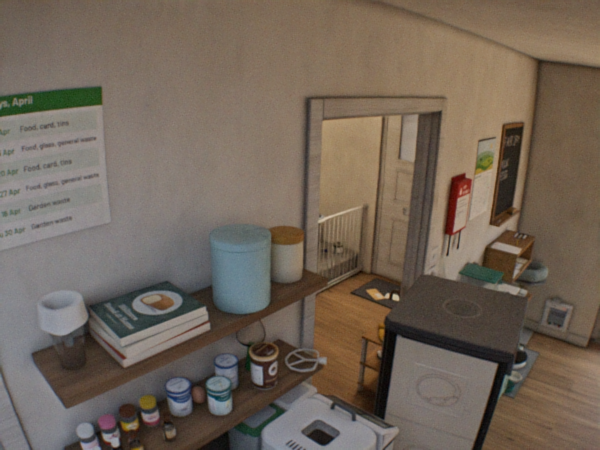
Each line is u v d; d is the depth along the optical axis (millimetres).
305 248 1525
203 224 1182
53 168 834
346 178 4973
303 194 1467
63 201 868
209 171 1157
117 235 992
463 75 2223
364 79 1574
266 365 1247
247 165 1253
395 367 1706
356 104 1547
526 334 3794
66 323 782
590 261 3438
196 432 1087
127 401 1103
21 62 728
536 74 3372
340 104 1480
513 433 2652
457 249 2701
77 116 848
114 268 1003
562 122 3364
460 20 1784
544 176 3572
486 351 1493
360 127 4702
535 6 1230
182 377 1171
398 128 4459
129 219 1008
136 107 953
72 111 837
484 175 2780
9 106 730
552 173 3520
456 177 2419
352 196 4974
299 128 1379
